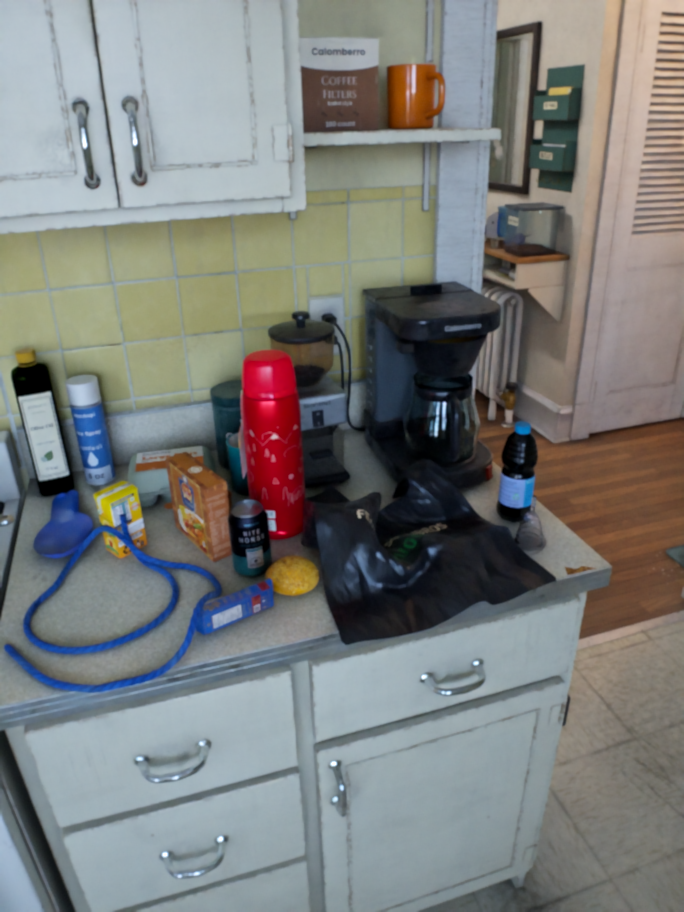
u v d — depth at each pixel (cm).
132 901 102.1
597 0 261.7
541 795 123.5
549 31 293.7
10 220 84.0
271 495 103.2
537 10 298.9
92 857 95.2
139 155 79.6
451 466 118.4
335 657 93.4
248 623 89.6
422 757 107.7
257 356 97.4
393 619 89.0
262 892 110.8
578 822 157.9
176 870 97.1
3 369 119.6
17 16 73.5
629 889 142.8
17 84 76.4
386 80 118.5
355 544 94.7
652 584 238.1
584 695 193.4
